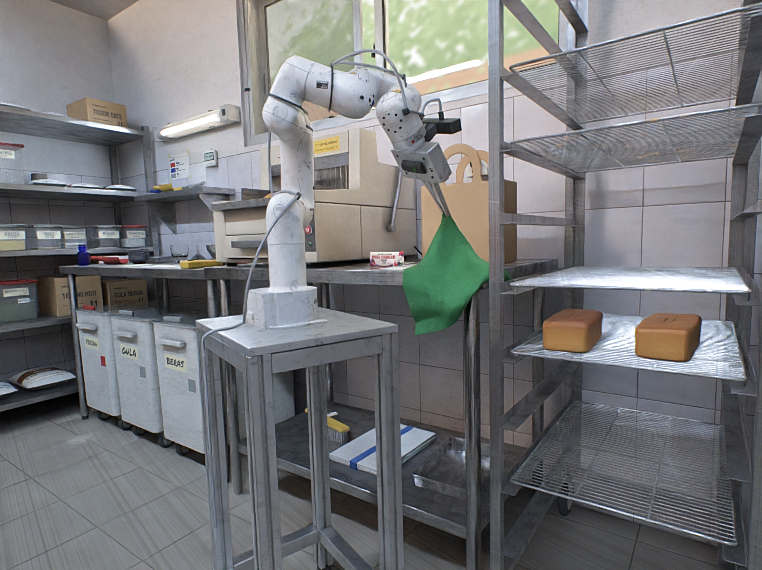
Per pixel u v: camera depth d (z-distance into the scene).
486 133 1.661
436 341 1.869
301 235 0.992
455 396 1.843
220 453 1.111
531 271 1.313
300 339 0.840
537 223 1.144
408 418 1.988
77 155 3.004
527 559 1.343
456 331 1.811
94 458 2.071
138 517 1.608
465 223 1.362
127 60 3.023
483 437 1.709
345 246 1.479
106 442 2.239
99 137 2.885
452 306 1.052
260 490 0.814
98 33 3.079
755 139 0.880
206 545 1.448
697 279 0.936
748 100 1.132
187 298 2.886
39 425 2.481
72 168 2.983
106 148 3.145
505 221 0.966
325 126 2.119
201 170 2.669
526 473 1.078
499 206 0.944
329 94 0.936
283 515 1.595
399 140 0.963
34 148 2.813
